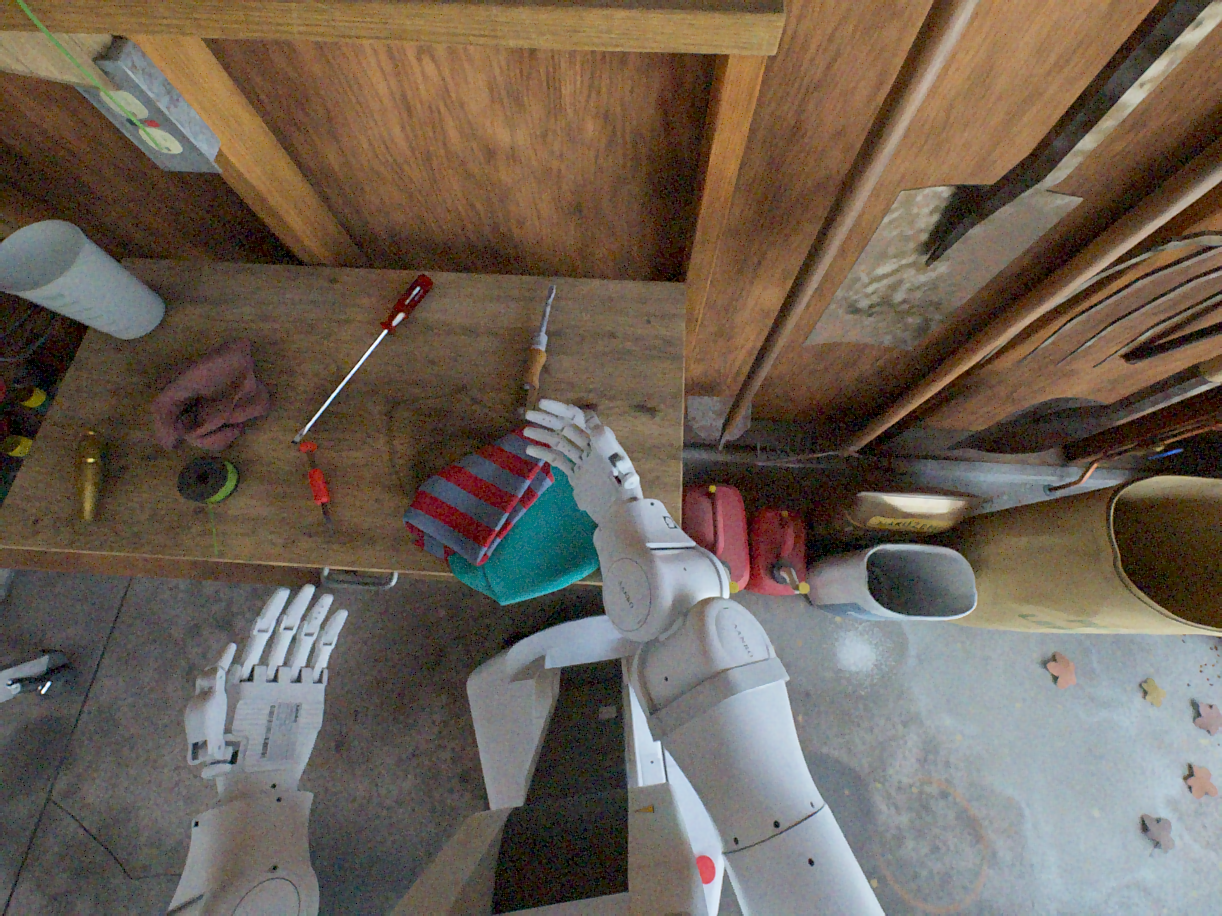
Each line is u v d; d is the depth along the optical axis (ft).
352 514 1.969
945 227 1.699
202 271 2.370
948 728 4.065
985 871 3.744
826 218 1.612
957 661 4.233
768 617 4.363
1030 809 3.874
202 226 2.582
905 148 1.921
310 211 2.271
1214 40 1.516
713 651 1.084
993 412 4.188
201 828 1.139
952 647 4.270
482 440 2.068
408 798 3.932
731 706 1.035
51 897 3.738
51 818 3.906
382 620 4.381
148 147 1.650
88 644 4.334
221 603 4.441
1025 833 3.822
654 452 2.046
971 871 3.746
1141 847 3.787
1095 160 1.921
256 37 0.835
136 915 3.698
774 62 1.652
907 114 1.229
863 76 1.677
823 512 4.021
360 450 2.059
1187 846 3.787
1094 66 1.605
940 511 3.351
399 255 2.708
